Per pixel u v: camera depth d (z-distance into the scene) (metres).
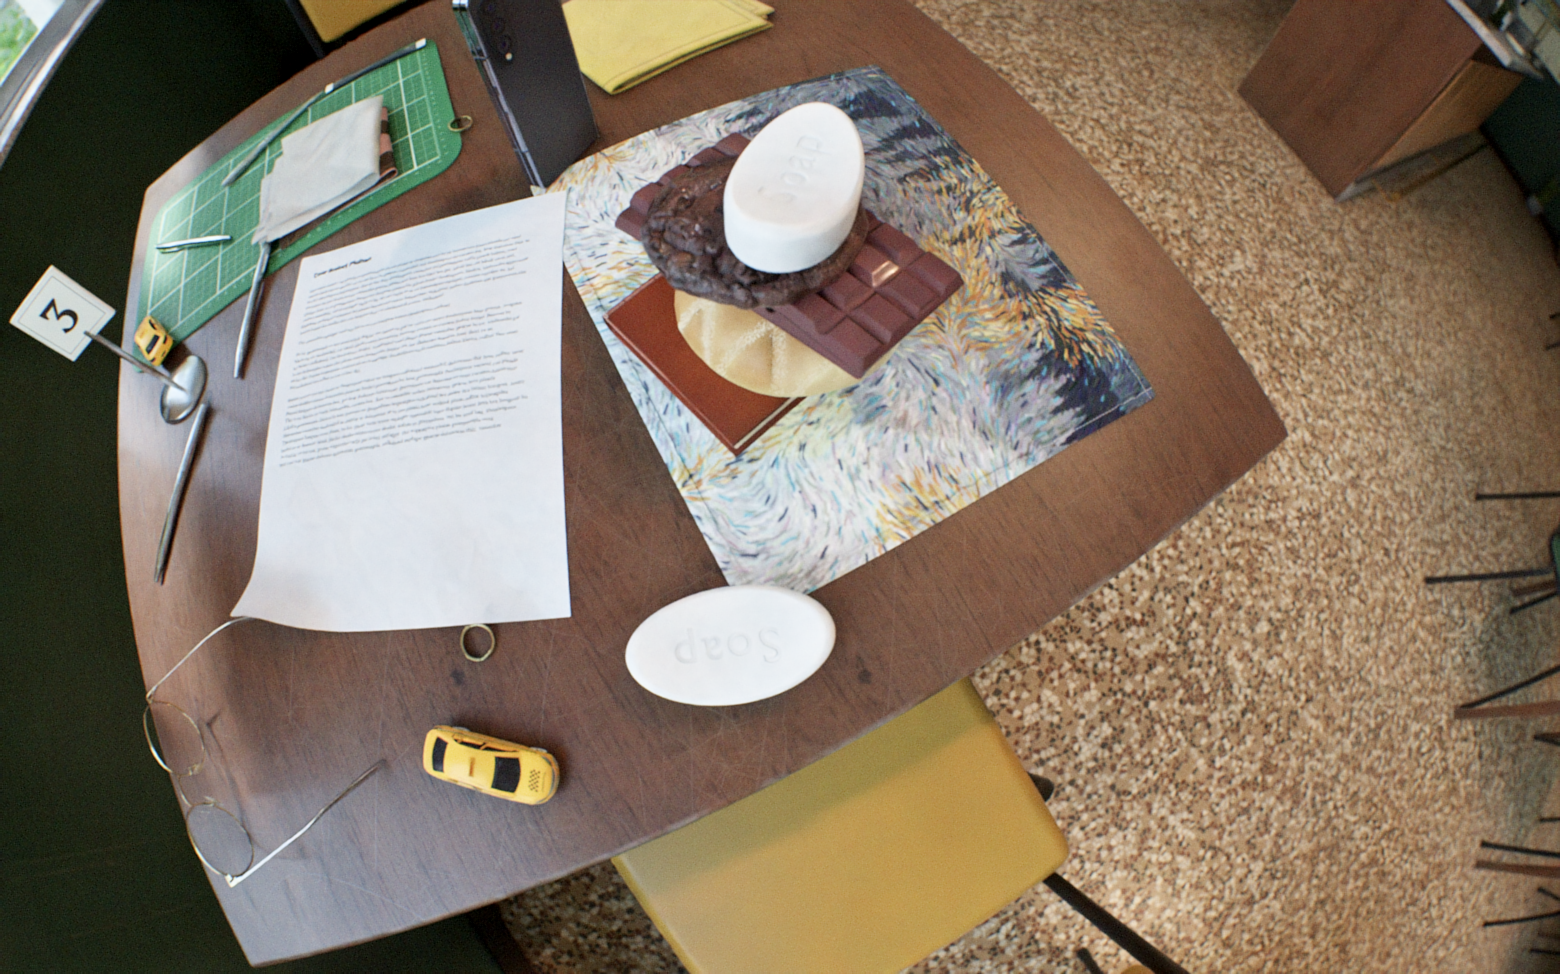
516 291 0.346
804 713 0.287
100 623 0.412
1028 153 0.380
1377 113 1.009
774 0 0.429
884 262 0.263
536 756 0.267
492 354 0.334
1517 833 0.781
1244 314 1.212
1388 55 0.841
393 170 0.374
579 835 0.270
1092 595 1.043
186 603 0.295
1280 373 1.172
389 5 0.613
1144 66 1.469
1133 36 1.521
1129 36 1.519
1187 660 1.007
